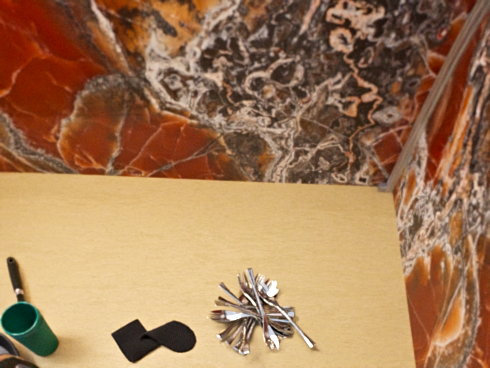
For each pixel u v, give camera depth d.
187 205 1.104
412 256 0.973
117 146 1.051
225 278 1.018
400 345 0.947
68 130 1.014
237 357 0.938
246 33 0.787
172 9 0.756
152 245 1.056
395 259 1.036
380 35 0.776
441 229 0.840
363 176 1.095
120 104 0.943
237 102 0.923
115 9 0.762
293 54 0.818
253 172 1.103
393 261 1.033
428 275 0.888
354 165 1.064
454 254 0.786
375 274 1.019
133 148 1.054
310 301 0.992
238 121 0.967
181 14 0.763
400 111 0.916
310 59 0.825
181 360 0.936
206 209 1.099
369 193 1.116
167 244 1.057
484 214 0.692
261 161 1.069
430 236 0.887
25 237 1.066
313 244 1.055
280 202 1.106
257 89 0.892
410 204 0.997
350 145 1.009
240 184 1.130
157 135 1.015
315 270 1.025
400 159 1.019
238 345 0.930
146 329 0.966
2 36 0.819
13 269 0.999
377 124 0.951
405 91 0.872
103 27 0.791
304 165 1.073
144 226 1.079
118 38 0.808
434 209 0.873
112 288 1.008
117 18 0.775
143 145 1.044
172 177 1.135
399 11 0.741
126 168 1.116
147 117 0.970
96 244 1.057
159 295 1.001
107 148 1.059
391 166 1.059
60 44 0.824
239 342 0.933
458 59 0.790
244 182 1.133
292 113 0.940
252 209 1.098
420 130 0.937
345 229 1.072
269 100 0.914
